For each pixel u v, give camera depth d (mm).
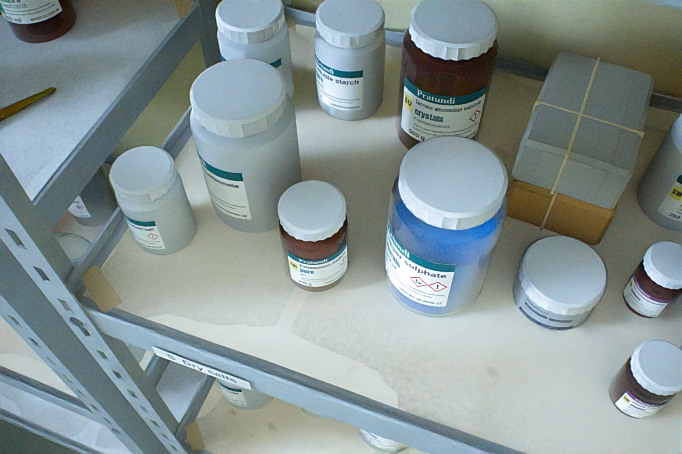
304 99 691
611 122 530
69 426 1324
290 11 768
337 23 592
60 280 489
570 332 530
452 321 537
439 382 506
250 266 570
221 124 484
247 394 864
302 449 886
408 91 587
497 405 495
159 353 543
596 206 543
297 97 693
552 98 547
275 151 513
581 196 538
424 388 503
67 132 667
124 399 878
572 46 687
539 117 534
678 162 534
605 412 490
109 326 543
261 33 595
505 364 514
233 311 544
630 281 528
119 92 701
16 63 733
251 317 541
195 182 626
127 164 522
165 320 539
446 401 497
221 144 499
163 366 976
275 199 557
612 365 512
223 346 527
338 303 548
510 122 668
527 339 527
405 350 522
